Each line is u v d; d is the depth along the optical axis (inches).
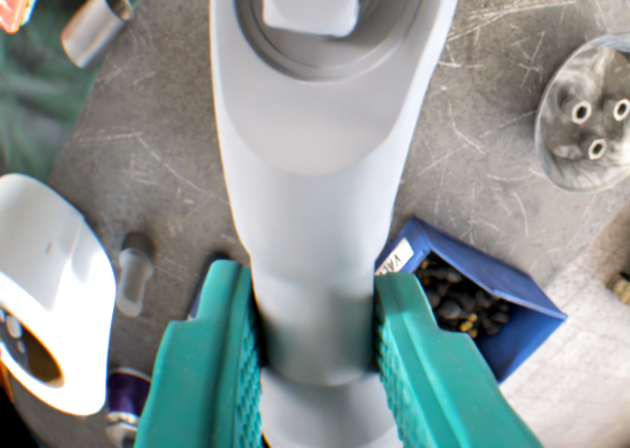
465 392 2.15
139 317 8.40
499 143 14.34
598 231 19.28
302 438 2.32
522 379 83.45
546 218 16.99
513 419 1.99
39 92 5.18
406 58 2.21
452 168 13.66
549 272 18.48
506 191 15.29
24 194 4.66
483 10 12.26
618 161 16.44
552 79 12.69
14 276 2.94
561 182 14.79
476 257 14.42
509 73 13.56
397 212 13.07
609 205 18.97
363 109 2.19
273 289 2.29
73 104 6.05
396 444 3.30
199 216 9.24
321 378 2.52
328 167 2.07
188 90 8.22
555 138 15.01
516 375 81.40
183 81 8.07
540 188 16.17
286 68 2.08
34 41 4.77
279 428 2.30
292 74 2.07
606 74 15.24
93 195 6.92
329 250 2.24
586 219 18.44
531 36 13.50
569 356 90.00
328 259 2.26
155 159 8.06
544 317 15.88
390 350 2.56
